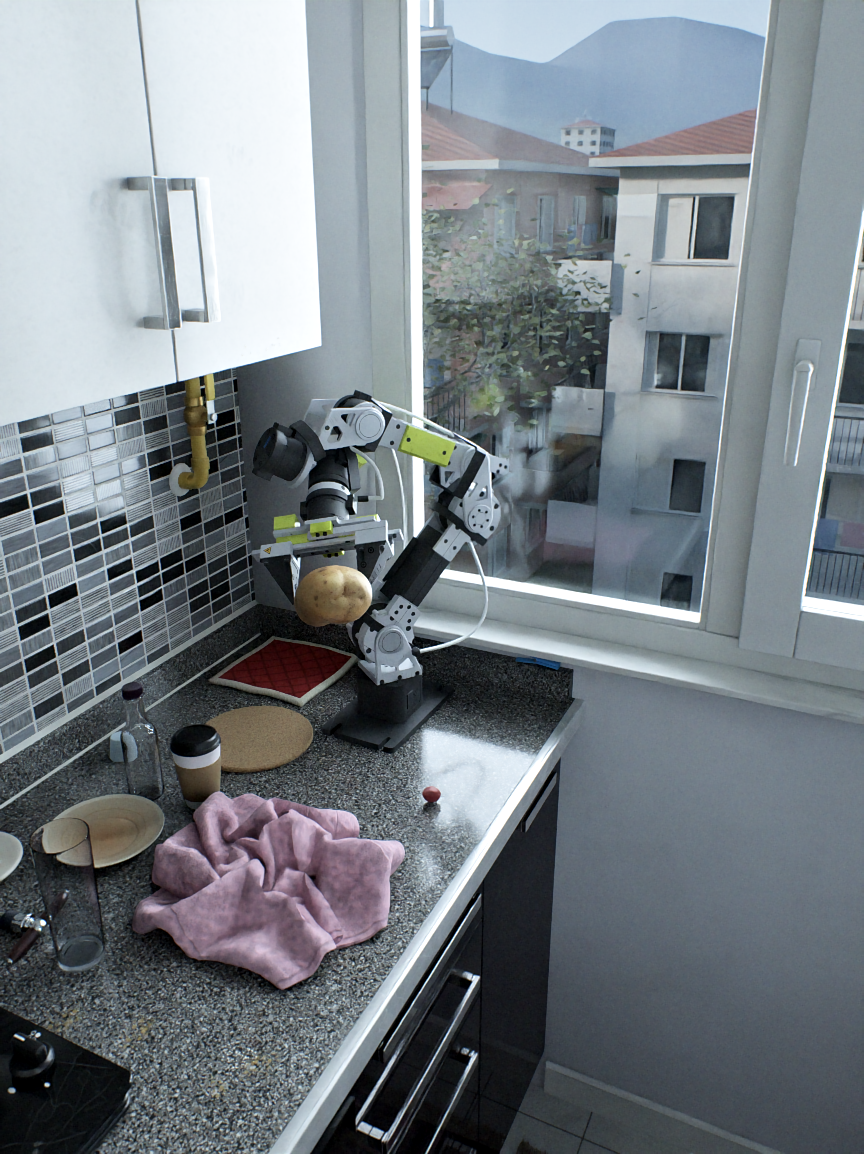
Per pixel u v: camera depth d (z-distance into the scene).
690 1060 1.671
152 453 1.440
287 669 1.608
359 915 1.045
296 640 1.705
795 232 1.156
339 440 1.242
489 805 1.251
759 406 1.265
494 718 1.461
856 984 1.470
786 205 1.169
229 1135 0.812
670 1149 1.741
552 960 1.736
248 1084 0.859
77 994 0.958
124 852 1.150
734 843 1.480
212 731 1.233
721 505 1.335
